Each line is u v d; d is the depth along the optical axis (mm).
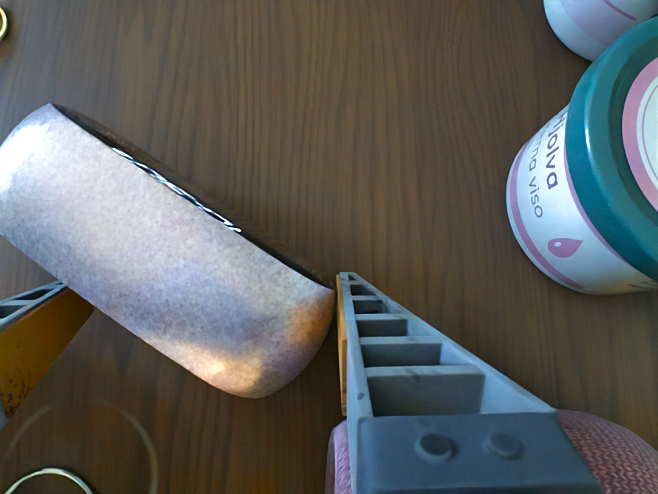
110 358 134
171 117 149
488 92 156
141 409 132
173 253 99
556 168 116
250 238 103
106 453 129
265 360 101
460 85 156
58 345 111
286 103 151
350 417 79
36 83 149
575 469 52
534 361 140
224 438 131
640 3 128
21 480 125
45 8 154
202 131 148
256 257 100
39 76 149
